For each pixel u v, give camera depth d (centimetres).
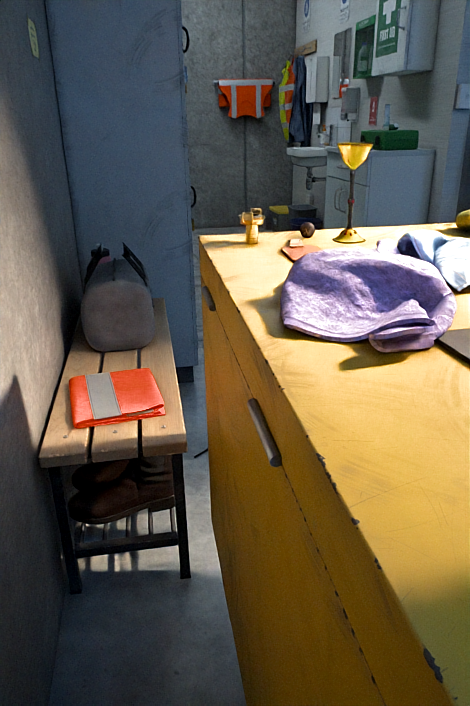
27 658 96.5
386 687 25.2
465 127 285.8
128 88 193.4
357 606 28.4
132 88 193.6
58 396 136.5
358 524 27.1
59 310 160.1
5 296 101.7
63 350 161.4
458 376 42.3
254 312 57.4
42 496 118.5
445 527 26.8
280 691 52.7
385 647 25.0
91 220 208.6
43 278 139.8
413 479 30.4
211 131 555.6
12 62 124.2
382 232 96.1
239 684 112.0
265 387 47.8
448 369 43.5
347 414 37.2
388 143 297.5
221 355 77.6
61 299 165.4
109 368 151.4
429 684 20.8
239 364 62.3
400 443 33.8
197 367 257.0
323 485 32.7
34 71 151.4
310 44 487.5
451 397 39.2
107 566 142.6
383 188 303.8
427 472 31.0
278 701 54.3
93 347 160.8
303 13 504.7
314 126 501.2
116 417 123.6
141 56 190.2
